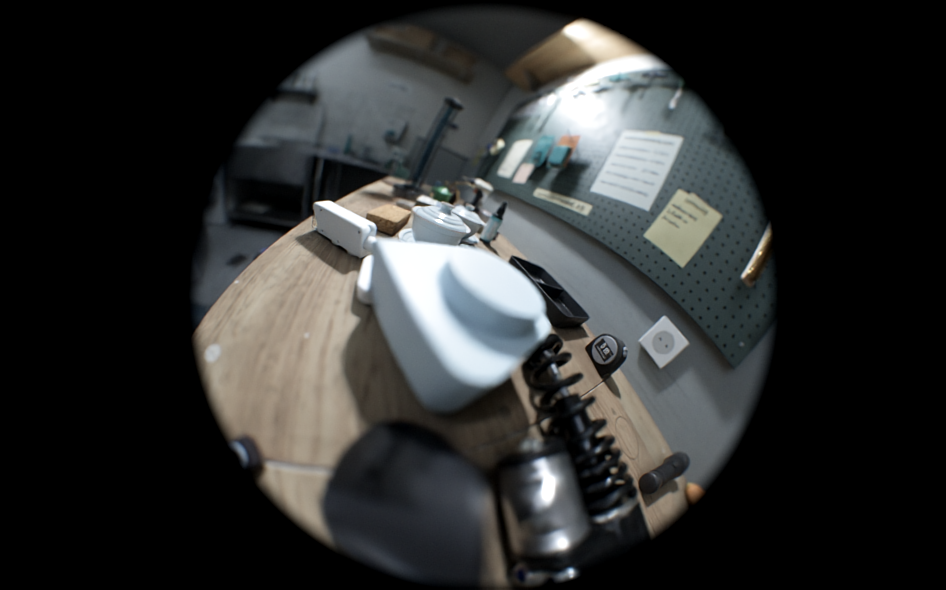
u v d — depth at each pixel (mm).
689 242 196
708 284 163
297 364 72
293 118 555
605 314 377
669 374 217
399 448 57
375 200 388
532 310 102
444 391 74
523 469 65
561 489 52
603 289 391
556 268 533
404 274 93
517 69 590
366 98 820
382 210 274
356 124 978
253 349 53
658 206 251
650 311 281
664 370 228
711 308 155
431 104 1117
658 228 256
